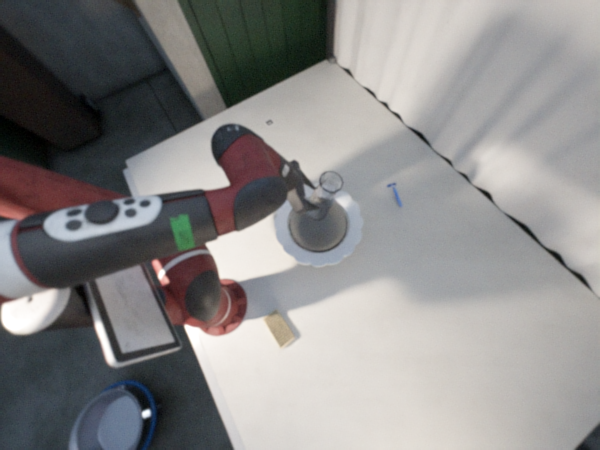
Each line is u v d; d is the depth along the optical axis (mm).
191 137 1178
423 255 889
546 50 601
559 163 699
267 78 1506
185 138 1178
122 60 2282
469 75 786
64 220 239
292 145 1123
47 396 1426
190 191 297
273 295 864
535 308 800
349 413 719
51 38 1922
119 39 2155
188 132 1192
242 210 315
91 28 2004
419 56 907
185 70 1202
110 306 360
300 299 854
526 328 779
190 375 1426
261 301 859
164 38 1054
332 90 1247
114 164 2079
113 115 2314
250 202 319
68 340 1541
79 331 1559
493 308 807
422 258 885
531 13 583
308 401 736
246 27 1209
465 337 779
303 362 778
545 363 739
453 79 846
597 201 680
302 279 881
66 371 1472
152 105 2336
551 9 555
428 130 1061
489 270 855
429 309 817
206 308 553
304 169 1067
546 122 669
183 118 2245
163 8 976
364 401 728
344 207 902
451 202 965
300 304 847
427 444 681
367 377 752
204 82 1302
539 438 673
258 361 786
